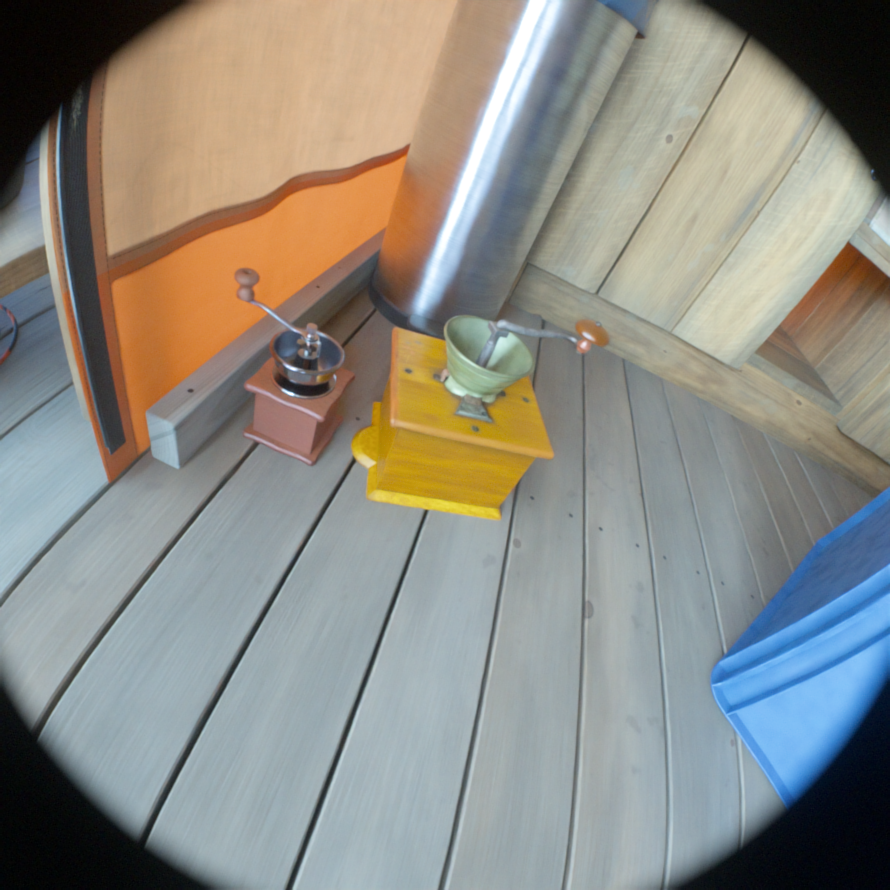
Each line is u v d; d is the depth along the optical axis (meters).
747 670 0.453
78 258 0.251
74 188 0.222
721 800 0.400
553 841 0.336
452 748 0.367
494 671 0.430
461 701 0.399
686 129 0.723
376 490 0.520
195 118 0.317
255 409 0.496
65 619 0.324
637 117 0.733
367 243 0.845
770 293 0.856
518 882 0.305
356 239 0.834
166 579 0.379
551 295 1.018
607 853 0.339
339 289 0.722
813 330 1.190
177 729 0.306
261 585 0.409
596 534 0.615
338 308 0.763
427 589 0.467
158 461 0.456
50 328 0.520
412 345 0.533
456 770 0.356
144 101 0.256
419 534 0.527
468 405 0.484
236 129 0.369
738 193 0.763
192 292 0.427
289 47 0.367
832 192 0.704
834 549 0.697
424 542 0.507
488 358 0.482
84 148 0.214
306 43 0.399
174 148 0.310
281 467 0.508
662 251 0.868
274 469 0.503
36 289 0.555
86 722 0.282
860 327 1.010
